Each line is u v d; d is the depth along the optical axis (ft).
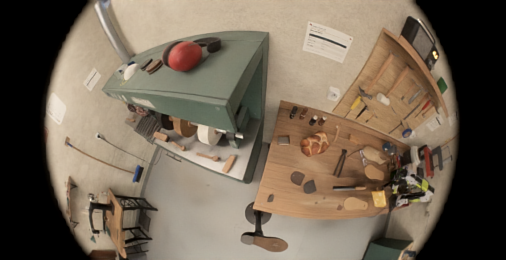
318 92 2.040
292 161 2.158
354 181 1.806
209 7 1.075
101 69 1.371
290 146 2.297
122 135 3.062
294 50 1.491
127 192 3.140
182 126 1.873
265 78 1.868
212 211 4.135
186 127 1.989
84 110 1.048
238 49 1.008
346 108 1.994
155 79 0.928
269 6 0.979
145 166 4.528
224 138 2.447
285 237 3.467
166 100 0.836
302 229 3.557
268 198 1.866
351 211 1.513
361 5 0.422
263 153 5.249
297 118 2.581
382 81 1.069
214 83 0.779
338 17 0.764
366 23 0.590
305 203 1.770
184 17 1.216
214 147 2.366
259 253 3.161
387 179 1.596
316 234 3.330
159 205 4.079
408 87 0.710
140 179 4.131
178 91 0.779
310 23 1.020
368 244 2.088
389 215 2.390
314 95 2.146
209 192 4.529
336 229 3.243
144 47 1.805
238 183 4.696
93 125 1.550
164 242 3.079
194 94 0.749
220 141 2.420
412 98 0.700
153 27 1.309
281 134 2.426
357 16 0.593
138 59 1.549
